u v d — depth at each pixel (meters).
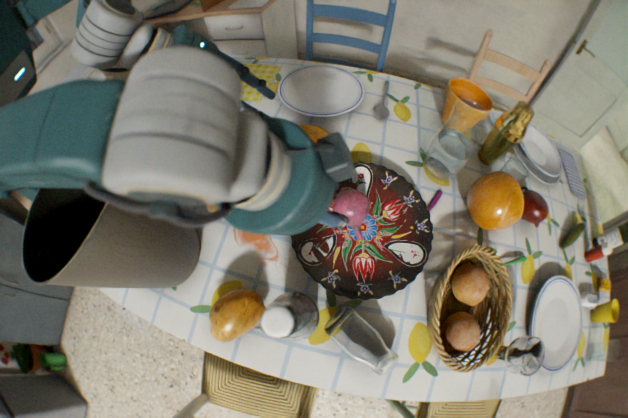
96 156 0.089
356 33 1.603
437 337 0.338
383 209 0.505
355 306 0.436
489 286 0.417
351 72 0.695
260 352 0.403
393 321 0.419
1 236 0.582
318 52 1.865
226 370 0.634
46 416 0.457
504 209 0.394
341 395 0.929
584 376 0.262
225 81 0.104
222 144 0.105
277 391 0.606
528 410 0.708
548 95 1.208
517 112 0.394
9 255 0.631
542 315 0.366
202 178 0.094
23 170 0.077
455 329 0.357
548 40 0.925
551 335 0.339
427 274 0.453
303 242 0.469
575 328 0.322
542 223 0.480
